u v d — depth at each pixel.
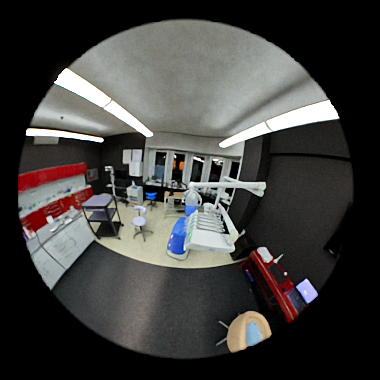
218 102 0.822
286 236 0.623
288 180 0.768
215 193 3.103
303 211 0.438
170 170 3.365
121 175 2.570
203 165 3.183
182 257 1.397
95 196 1.272
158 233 2.035
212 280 0.958
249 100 0.545
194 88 0.628
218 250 0.530
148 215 2.704
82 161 1.656
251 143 1.366
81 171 1.570
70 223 0.529
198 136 2.575
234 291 0.663
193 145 2.700
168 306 0.475
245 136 0.981
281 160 0.894
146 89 0.610
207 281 0.945
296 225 0.505
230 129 1.589
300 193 0.528
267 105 0.451
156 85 0.564
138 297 0.495
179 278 0.992
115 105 0.484
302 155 0.443
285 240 0.614
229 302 0.486
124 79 0.321
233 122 1.252
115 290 0.436
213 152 2.522
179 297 0.646
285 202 0.802
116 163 2.786
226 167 2.659
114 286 0.489
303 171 0.469
